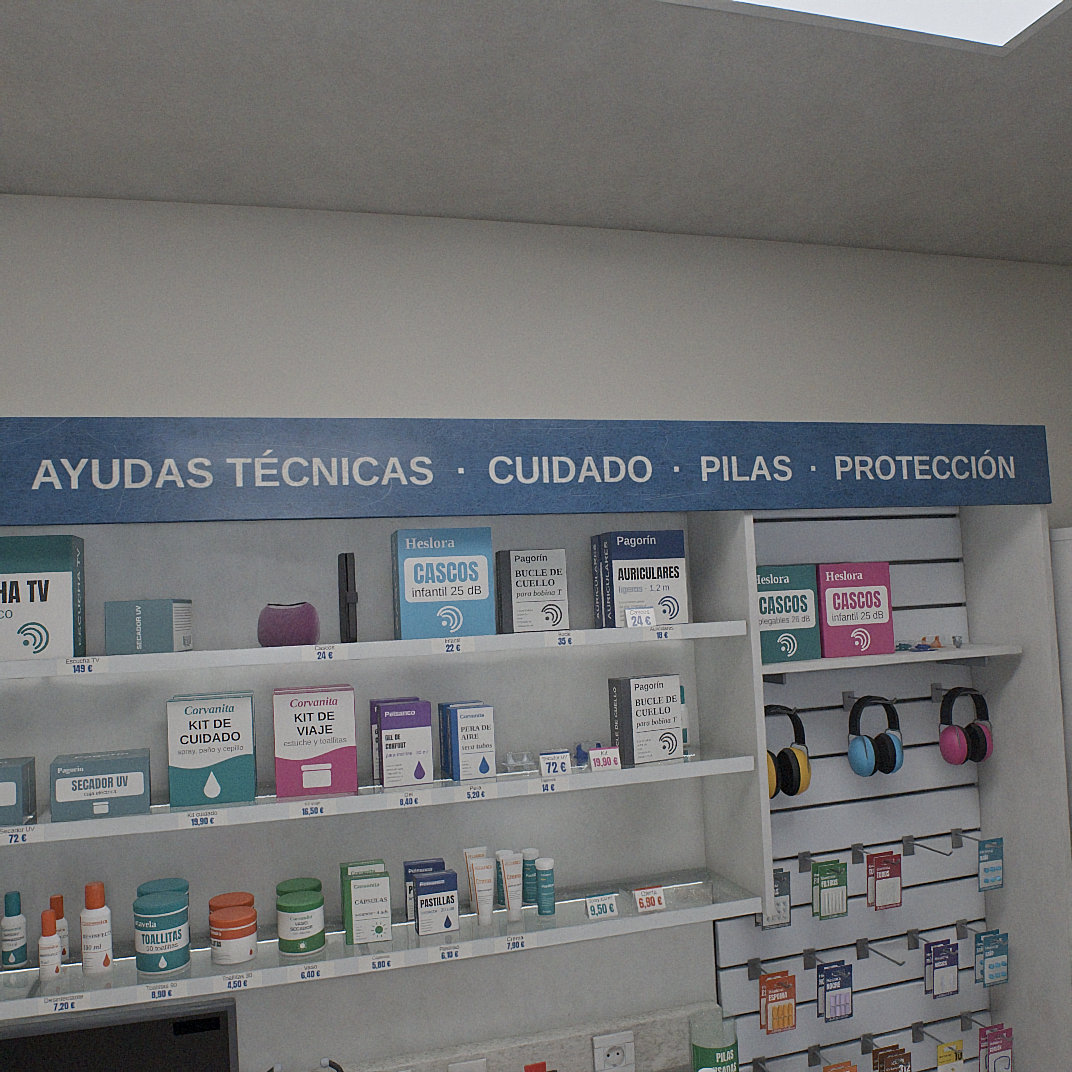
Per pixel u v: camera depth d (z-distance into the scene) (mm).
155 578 1668
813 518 2059
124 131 1485
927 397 2193
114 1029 1440
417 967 1740
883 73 1421
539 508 1610
